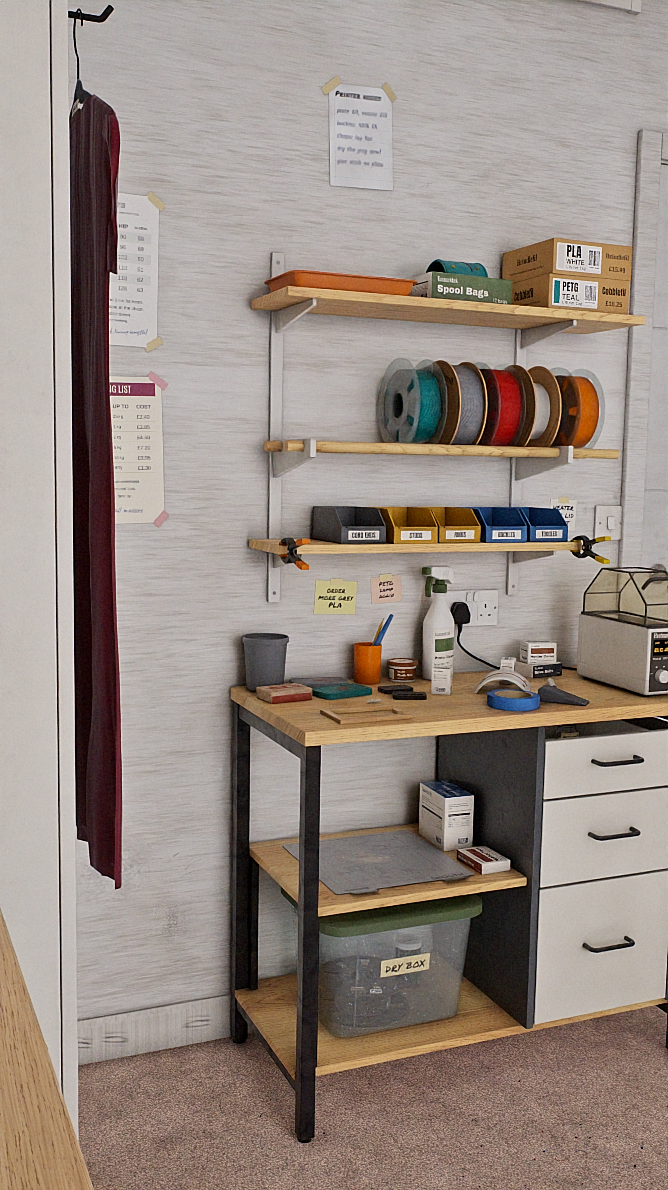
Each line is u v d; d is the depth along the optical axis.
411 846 2.494
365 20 2.414
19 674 1.273
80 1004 2.416
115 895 2.418
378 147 2.457
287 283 2.250
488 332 2.617
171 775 2.438
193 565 2.403
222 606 2.439
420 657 2.644
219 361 2.374
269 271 2.395
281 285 2.281
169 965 2.486
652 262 2.751
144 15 2.235
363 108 2.434
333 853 2.440
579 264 2.431
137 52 2.238
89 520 1.438
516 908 2.367
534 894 2.314
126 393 2.304
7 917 1.299
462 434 2.407
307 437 2.471
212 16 2.287
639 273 2.740
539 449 2.484
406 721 2.147
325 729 2.069
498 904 2.434
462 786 2.564
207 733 2.459
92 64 2.207
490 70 2.542
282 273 2.394
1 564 1.251
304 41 2.367
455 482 2.628
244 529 2.439
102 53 2.212
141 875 2.436
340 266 2.456
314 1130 2.157
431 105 2.496
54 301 1.244
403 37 2.452
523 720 2.228
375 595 2.579
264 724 2.274
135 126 2.252
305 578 2.507
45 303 1.238
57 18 1.211
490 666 2.695
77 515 1.556
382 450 2.335
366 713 2.210
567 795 2.316
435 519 2.428
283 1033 2.311
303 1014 2.118
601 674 2.543
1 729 1.272
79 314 1.518
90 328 1.451
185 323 2.337
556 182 2.642
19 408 1.240
